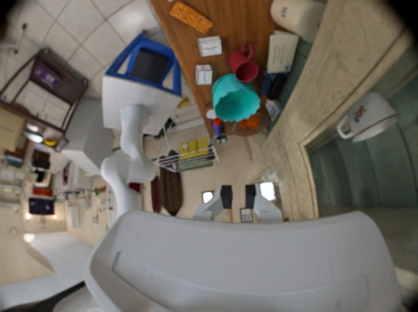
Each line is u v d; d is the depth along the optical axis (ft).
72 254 4.233
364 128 0.180
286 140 0.614
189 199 5.463
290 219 0.666
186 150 3.530
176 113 5.514
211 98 1.608
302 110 0.387
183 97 4.542
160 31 1.721
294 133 0.510
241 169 5.174
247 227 0.186
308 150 1.037
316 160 1.080
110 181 1.219
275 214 0.212
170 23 0.518
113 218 6.468
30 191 4.689
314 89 0.265
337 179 0.747
